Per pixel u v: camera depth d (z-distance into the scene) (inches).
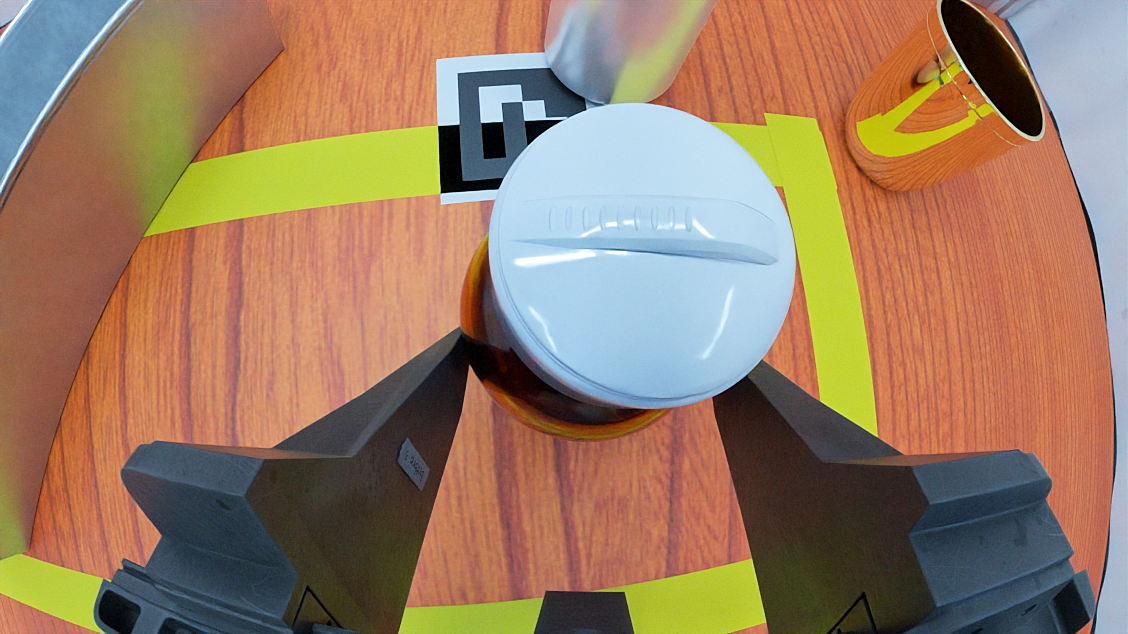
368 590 3.08
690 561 7.78
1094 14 8.08
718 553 7.86
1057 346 10.01
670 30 6.50
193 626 2.13
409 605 7.07
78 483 6.31
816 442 3.00
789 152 9.28
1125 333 9.88
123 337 6.96
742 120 9.26
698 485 8.00
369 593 3.09
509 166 8.41
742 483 4.05
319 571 2.50
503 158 8.42
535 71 8.79
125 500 6.49
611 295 2.53
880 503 2.20
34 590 5.47
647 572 7.66
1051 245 10.60
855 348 8.80
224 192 7.64
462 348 4.81
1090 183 10.97
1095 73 9.19
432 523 7.35
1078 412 9.89
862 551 2.31
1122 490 9.46
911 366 8.97
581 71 7.82
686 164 2.66
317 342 7.53
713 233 2.43
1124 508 9.12
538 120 8.63
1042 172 11.13
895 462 2.27
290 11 8.38
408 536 3.72
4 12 6.55
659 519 7.83
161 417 6.89
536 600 7.35
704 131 2.80
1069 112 11.24
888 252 9.30
